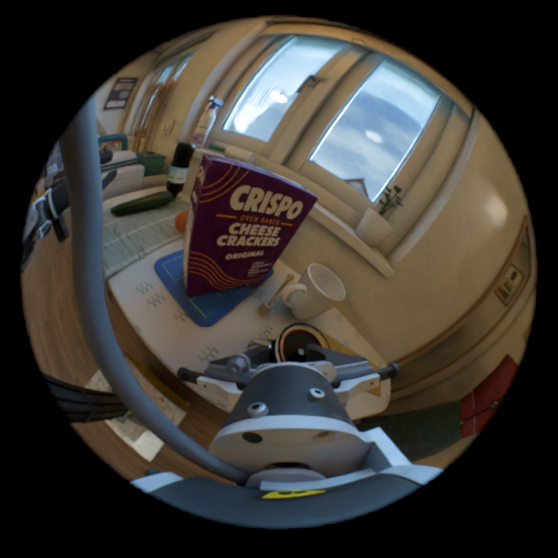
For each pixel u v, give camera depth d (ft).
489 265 0.466
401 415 1.178
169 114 1.013
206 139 1.416
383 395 0.778
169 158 1.464
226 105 1.121
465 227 0.593
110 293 2.193
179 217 0.923
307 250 1.445
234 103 1.105
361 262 1.280
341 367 0.300
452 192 0.552
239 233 0.579
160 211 1.066
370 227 1.070
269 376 0.201
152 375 1.607
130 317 0.470
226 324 0.750
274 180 0.470
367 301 1.432
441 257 0.866
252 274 0.874
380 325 1.494
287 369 0.219
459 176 0.429
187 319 0.653
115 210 0.669
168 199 1.071
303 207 0.656
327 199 1.375
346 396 0.215
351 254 1.287
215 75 0.605
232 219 0.509
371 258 1.133
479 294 0.645
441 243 0.820
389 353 1.629
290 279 0.709
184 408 1.121
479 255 0.554
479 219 0.433
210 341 0.641
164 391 1.517
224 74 0.659
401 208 1.086
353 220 1.371
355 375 0.269
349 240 1.147
